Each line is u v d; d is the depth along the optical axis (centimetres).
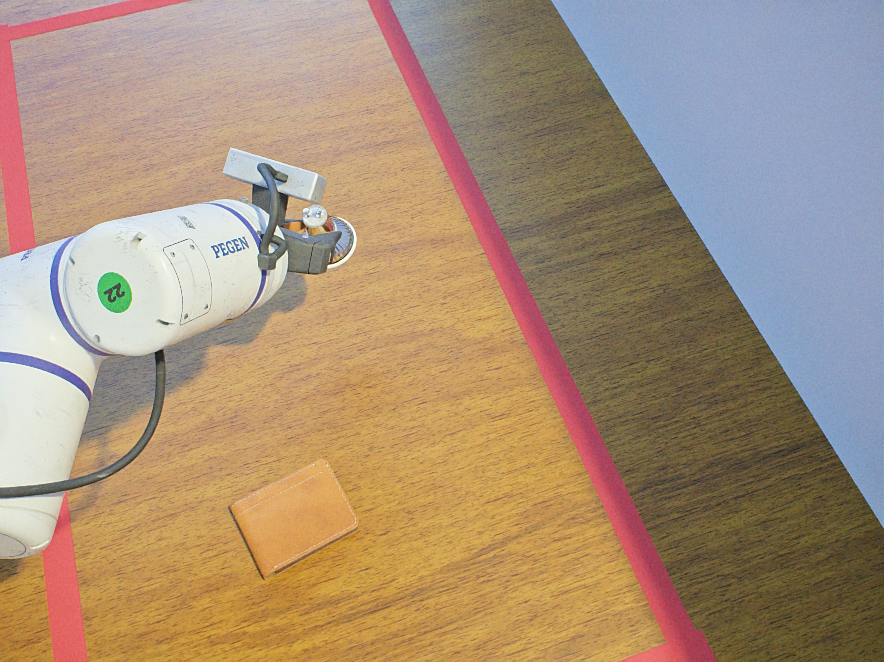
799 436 101.0
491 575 92.9
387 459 99.8
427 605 91.3
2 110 129.0
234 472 99.1
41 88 131.4
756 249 103.7
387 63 133.7
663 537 94.9
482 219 117.8
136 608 91.3
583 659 88.4
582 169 122.3
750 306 108.7
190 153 124.4
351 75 132.4
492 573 93.0
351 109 128.7
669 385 104.5
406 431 101.6
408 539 95.0
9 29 138.2
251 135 126.1
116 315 64.1
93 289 64.3
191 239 65.6
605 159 123.3
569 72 132.4
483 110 128.4
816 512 96.2
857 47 78.5
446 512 96.5
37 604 91.6
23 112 128.8
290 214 118.5
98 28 138.3
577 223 117.4
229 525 95.9
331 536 93.9
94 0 141.8
